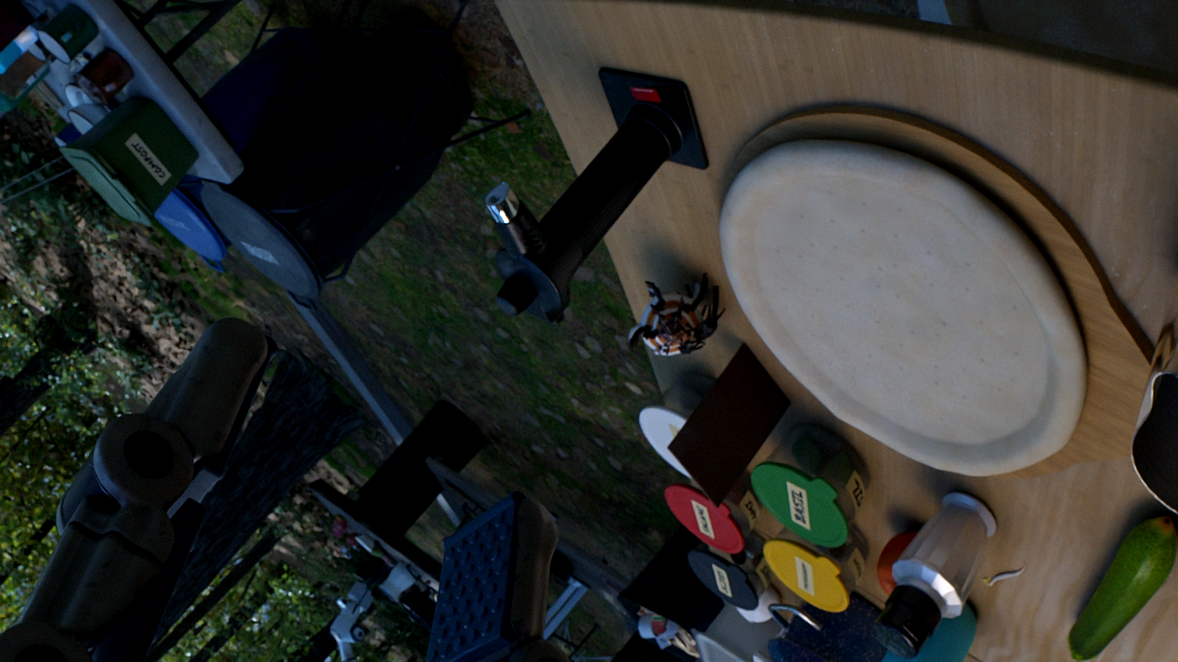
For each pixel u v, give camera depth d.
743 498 0.796
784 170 0.435
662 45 0.467
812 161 0.409
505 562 0.164
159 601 0.132
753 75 0.425
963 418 0.457
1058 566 0.467
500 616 0.158
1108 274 0.295
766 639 0.996
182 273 6.539
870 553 0.703
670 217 0.604
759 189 0.467
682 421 0.725
